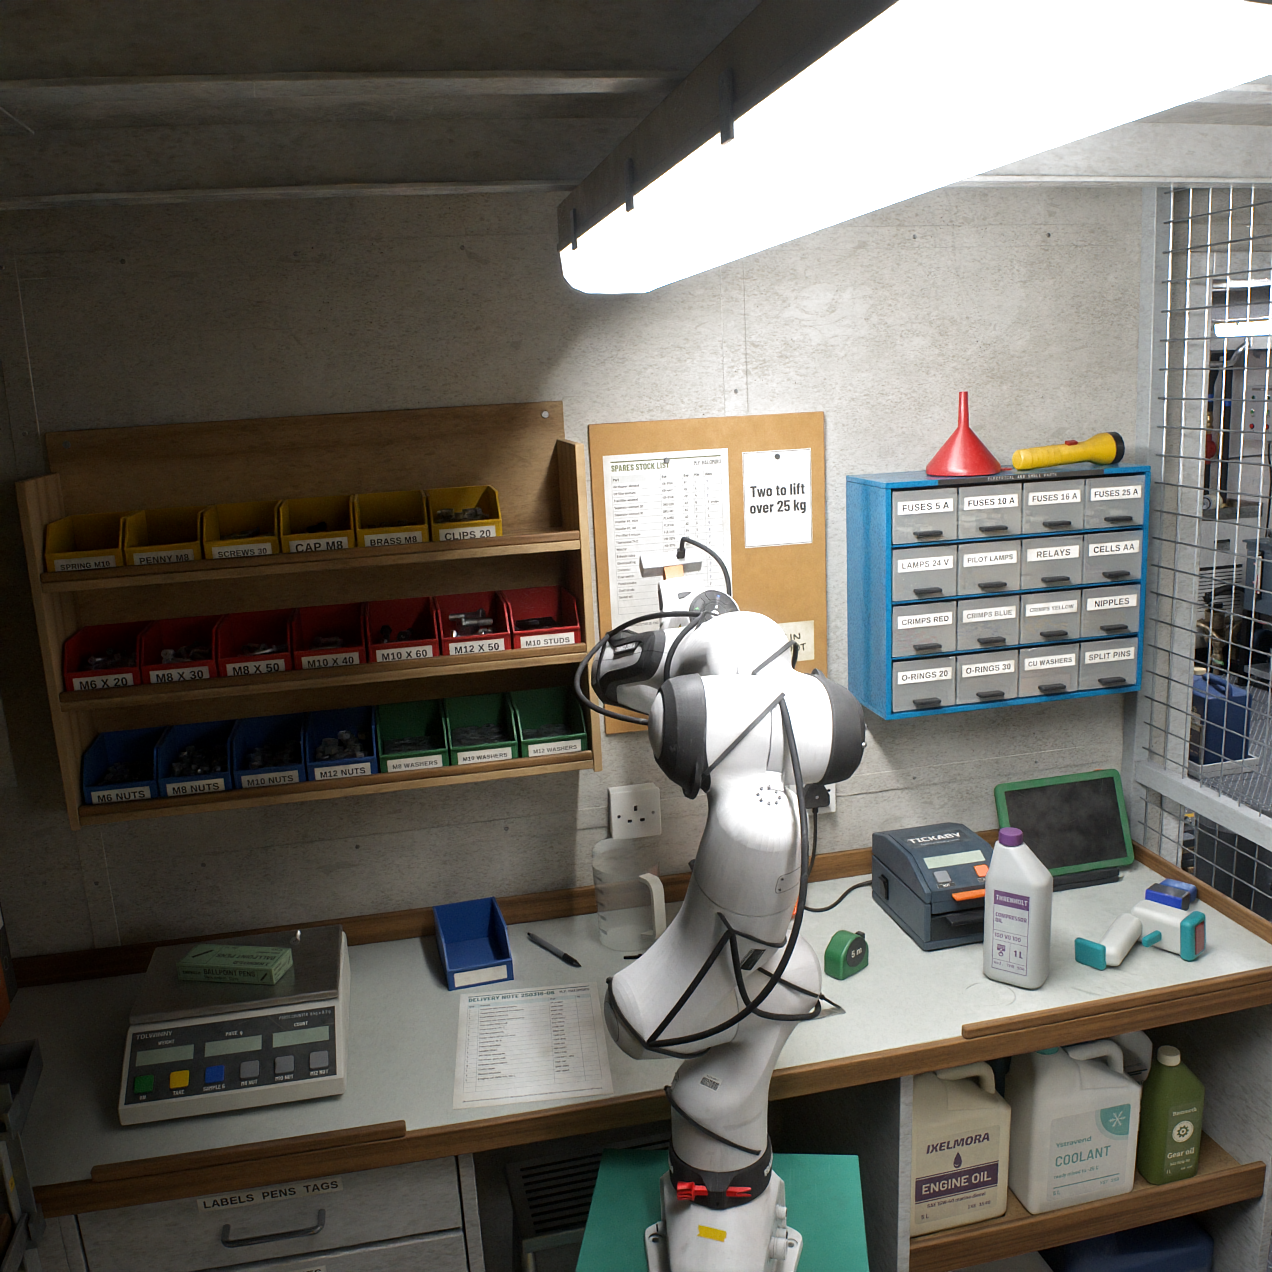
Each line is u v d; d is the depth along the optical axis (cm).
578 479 170.5
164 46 84.1
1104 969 176.0
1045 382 204.0
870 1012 168.2
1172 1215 180.5
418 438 182.0
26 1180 133.8
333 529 181.6
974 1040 160.0
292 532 180.3
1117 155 153.7
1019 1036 161.5
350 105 125.7
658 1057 124.4
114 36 83.2
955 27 48.8
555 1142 214.6
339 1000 161.5
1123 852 208.0
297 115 128.7
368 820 194.5
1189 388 208.9
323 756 175.8
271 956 166.0
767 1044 127.8
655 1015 121.7
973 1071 178.4
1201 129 155.5
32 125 124.1
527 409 184.6
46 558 159.3
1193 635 219.8
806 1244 136.1
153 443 173.9
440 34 87.9
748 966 119.0
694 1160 129.8
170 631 179.5
